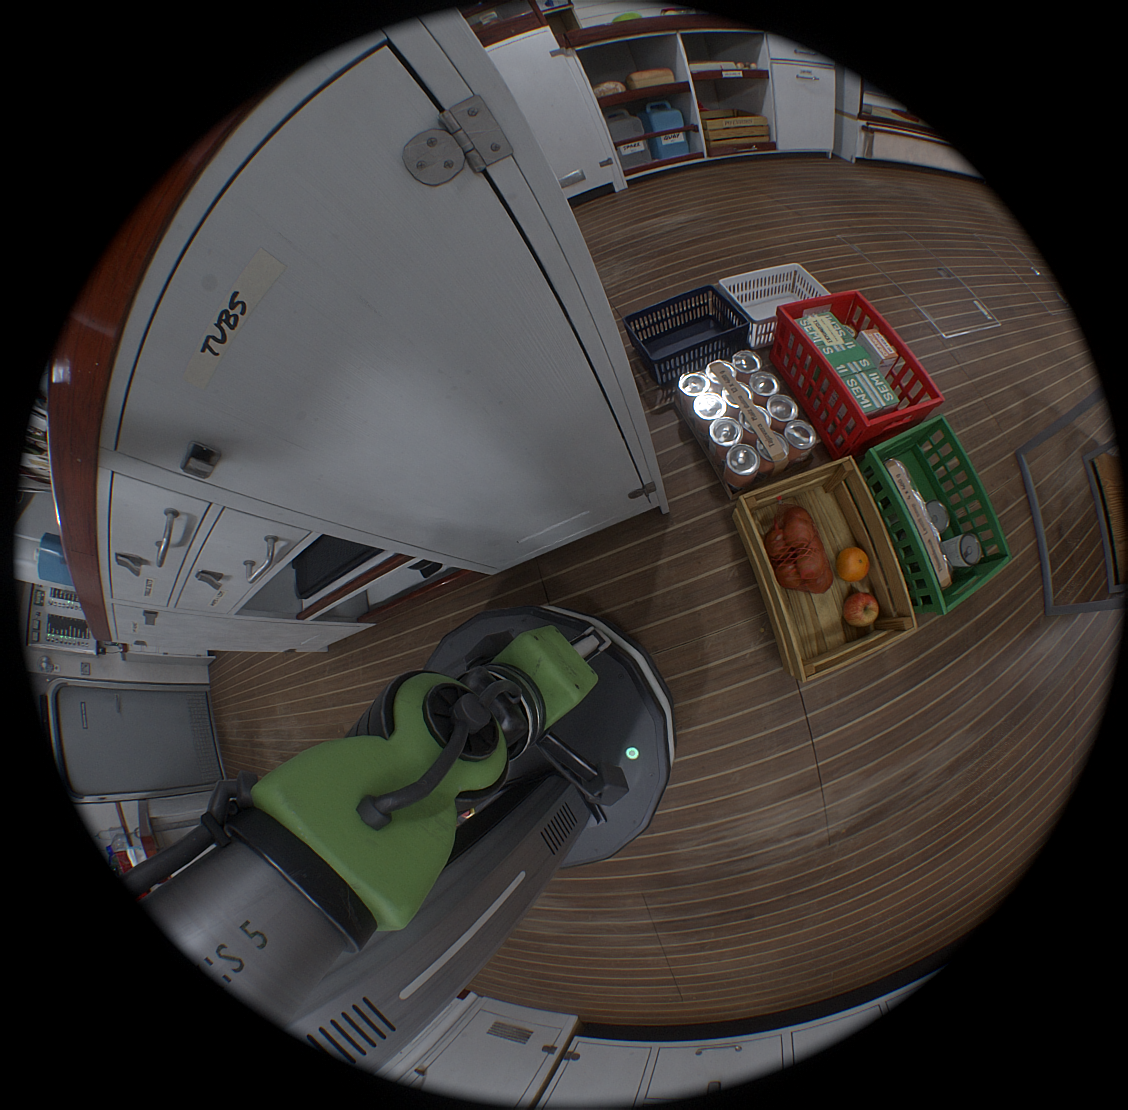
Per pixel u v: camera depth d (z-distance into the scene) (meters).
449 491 0.432
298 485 0.303
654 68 0.499
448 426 0.319
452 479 0.409
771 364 0.749
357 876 0.052
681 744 0.674
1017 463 0.407
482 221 0.143
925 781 0.416
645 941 0.552
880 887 0.365
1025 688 0.316
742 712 0.643
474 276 0.181
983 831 0.255
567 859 0.464
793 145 0.722
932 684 0.473
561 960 0.599
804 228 0.758
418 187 0.108
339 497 0.354
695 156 0.919
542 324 0.238
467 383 0.275
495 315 0.218
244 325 0.130
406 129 0.070
